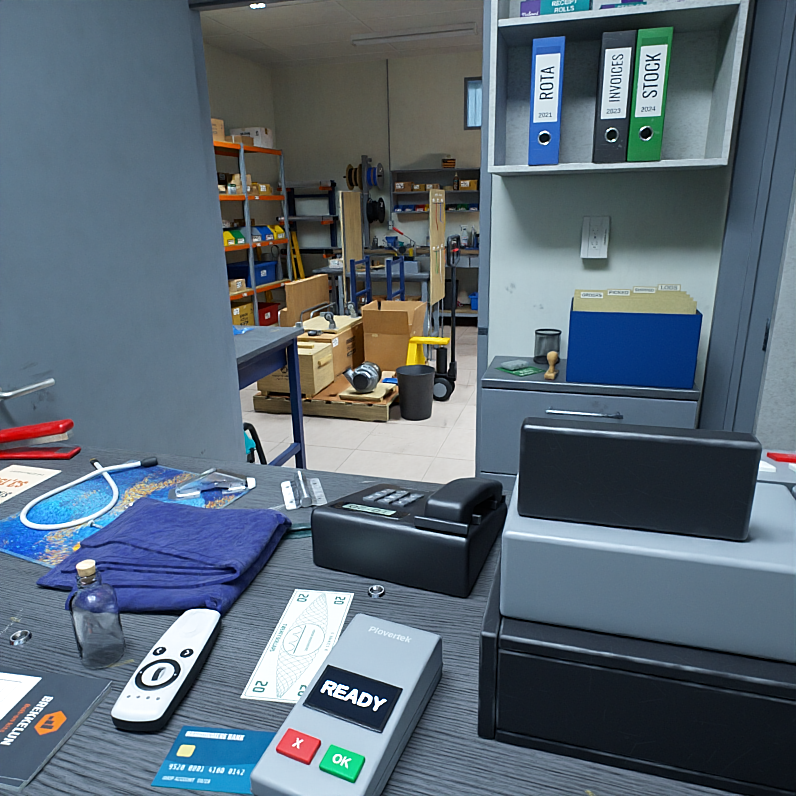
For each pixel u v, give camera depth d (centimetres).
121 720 49.0
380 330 471.5
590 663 43.6
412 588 67.3
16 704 51.8
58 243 156.2
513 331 199.1
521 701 46.1
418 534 65.2
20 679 54.6
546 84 152.0
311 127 751.5
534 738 46.9
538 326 196.4
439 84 696.9
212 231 216.6
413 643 51.9
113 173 171.6
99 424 173.7
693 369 160.4
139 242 183.2
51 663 57.2
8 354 145.3
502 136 173.7
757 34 150.5
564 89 173.0
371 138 735.6
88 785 45.0
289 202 778.4
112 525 78.3
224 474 90.7
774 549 41.7
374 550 67.7
